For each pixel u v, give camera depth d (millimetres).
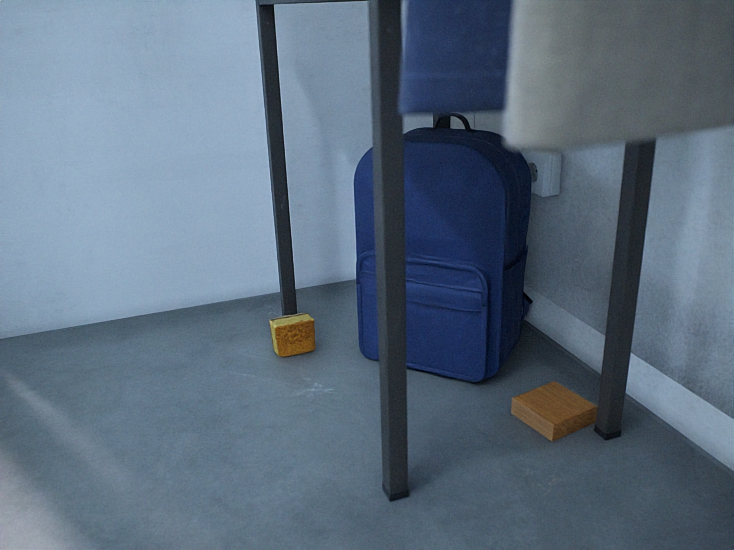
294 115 1581
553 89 401
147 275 1589
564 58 396
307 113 1590
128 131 1468
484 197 1160
